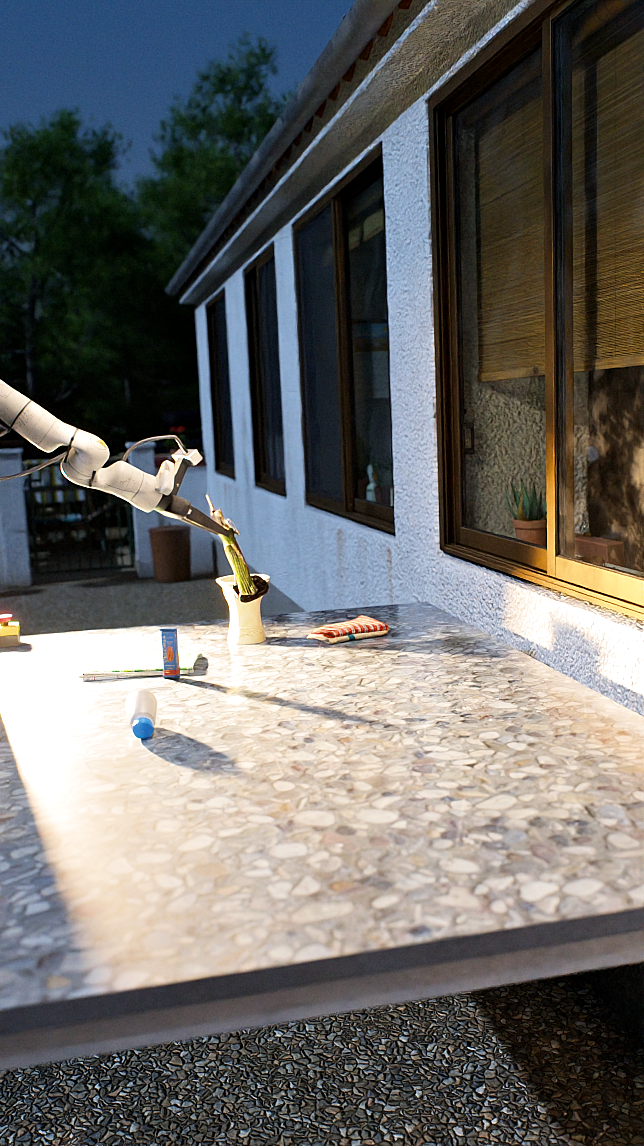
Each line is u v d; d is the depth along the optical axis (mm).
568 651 2416
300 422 5125
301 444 5141
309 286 5028
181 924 1179
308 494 5118
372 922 1165
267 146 4257
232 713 2010
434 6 2608
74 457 2055
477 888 1236
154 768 1712
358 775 1637
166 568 8614
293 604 5616
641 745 1721
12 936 1169
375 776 1629
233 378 7140
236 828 1448
